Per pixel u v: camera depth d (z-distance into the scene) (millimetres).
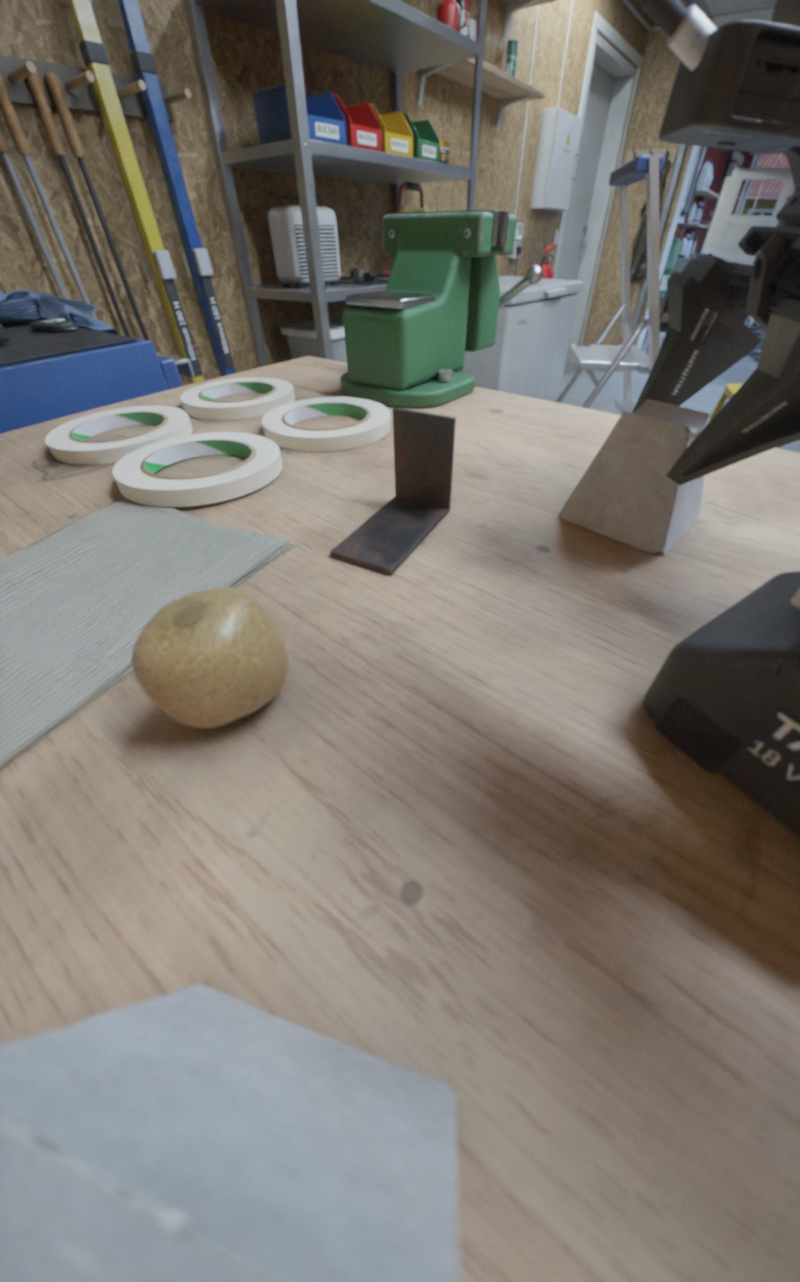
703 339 239
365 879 121
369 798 139
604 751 151
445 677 177
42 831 129
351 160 1284
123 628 193
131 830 130
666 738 154
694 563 238
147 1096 56
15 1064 52
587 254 3892
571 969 105
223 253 1458
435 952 108
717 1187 78
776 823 132
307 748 152
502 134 2276
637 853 126
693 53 140
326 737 156
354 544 244
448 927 112
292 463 338
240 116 1321
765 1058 92
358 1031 97
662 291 4192
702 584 224
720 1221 75
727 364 247
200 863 124
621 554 244
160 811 135
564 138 2564
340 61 1479
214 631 129
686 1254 72
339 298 1444
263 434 387
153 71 1056
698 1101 87
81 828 130
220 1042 77
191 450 342
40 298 591
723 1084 89
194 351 1398
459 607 209
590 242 3830
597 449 362
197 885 119
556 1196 78
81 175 1096
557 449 361
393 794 140
